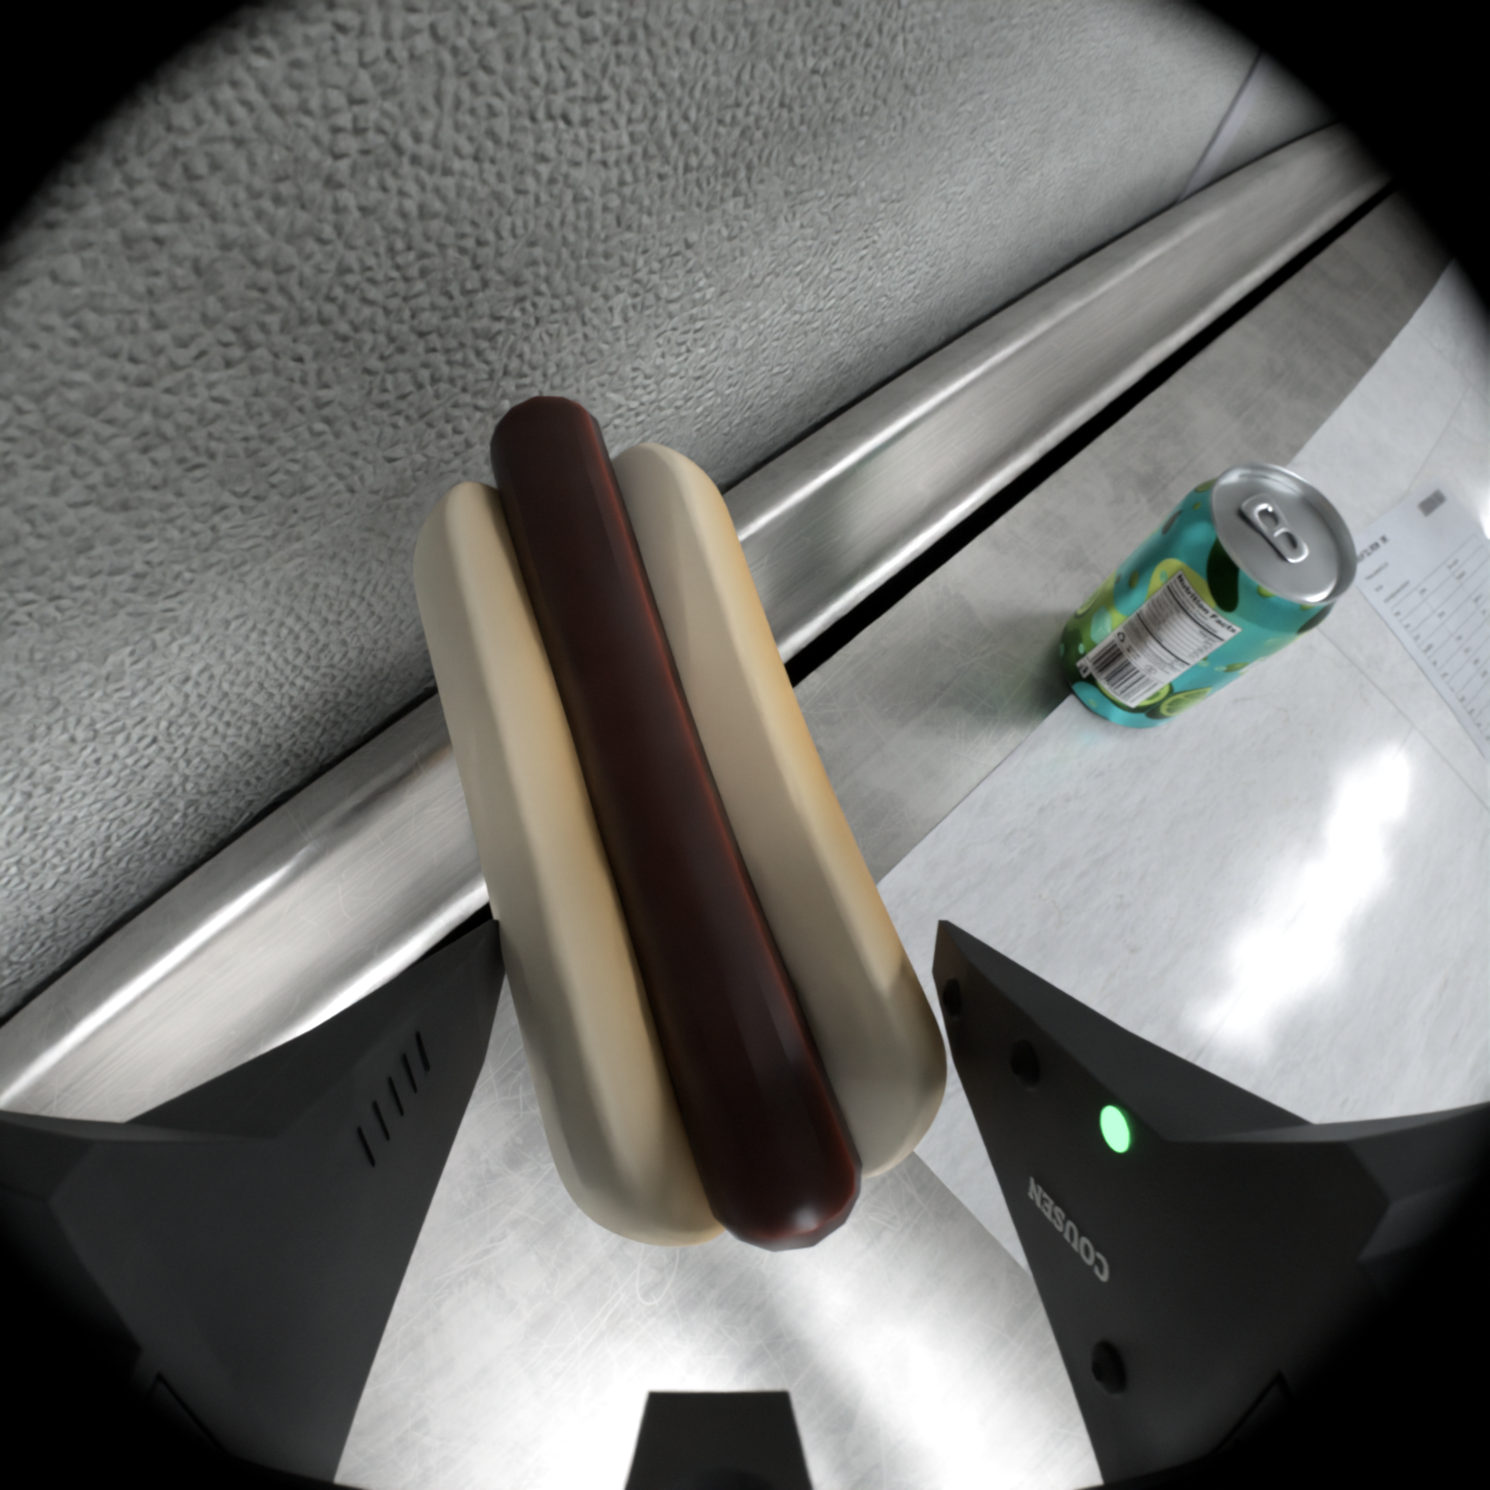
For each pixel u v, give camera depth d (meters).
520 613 0.134
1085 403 0.409
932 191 0.212
